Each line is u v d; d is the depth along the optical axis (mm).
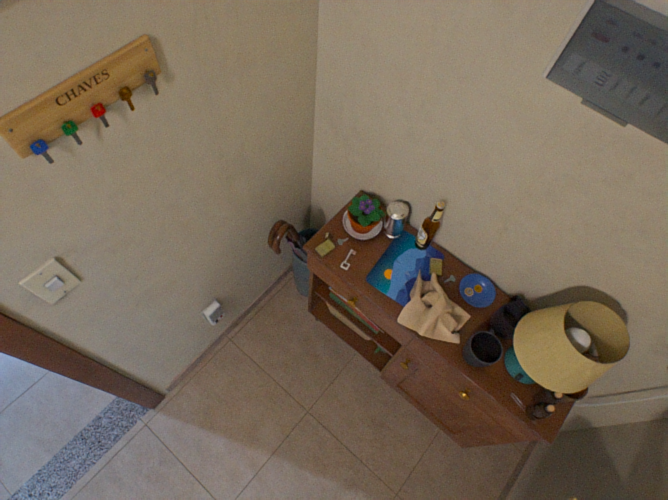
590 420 1522
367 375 1973
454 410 1489
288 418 1873
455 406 1454
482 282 1318
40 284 890
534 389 1192
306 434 1849
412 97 1045
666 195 803
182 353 1747
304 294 2096
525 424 1151
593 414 1482
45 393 1866
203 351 1908
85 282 1007
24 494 1702
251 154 1219
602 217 923
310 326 2061
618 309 1074
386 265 1331
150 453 1786
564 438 1666
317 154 1517
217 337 1939
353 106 1212
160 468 1764
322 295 1720
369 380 1964
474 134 996
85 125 750
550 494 1484
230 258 1539
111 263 1037
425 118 1063
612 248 961
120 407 1857
